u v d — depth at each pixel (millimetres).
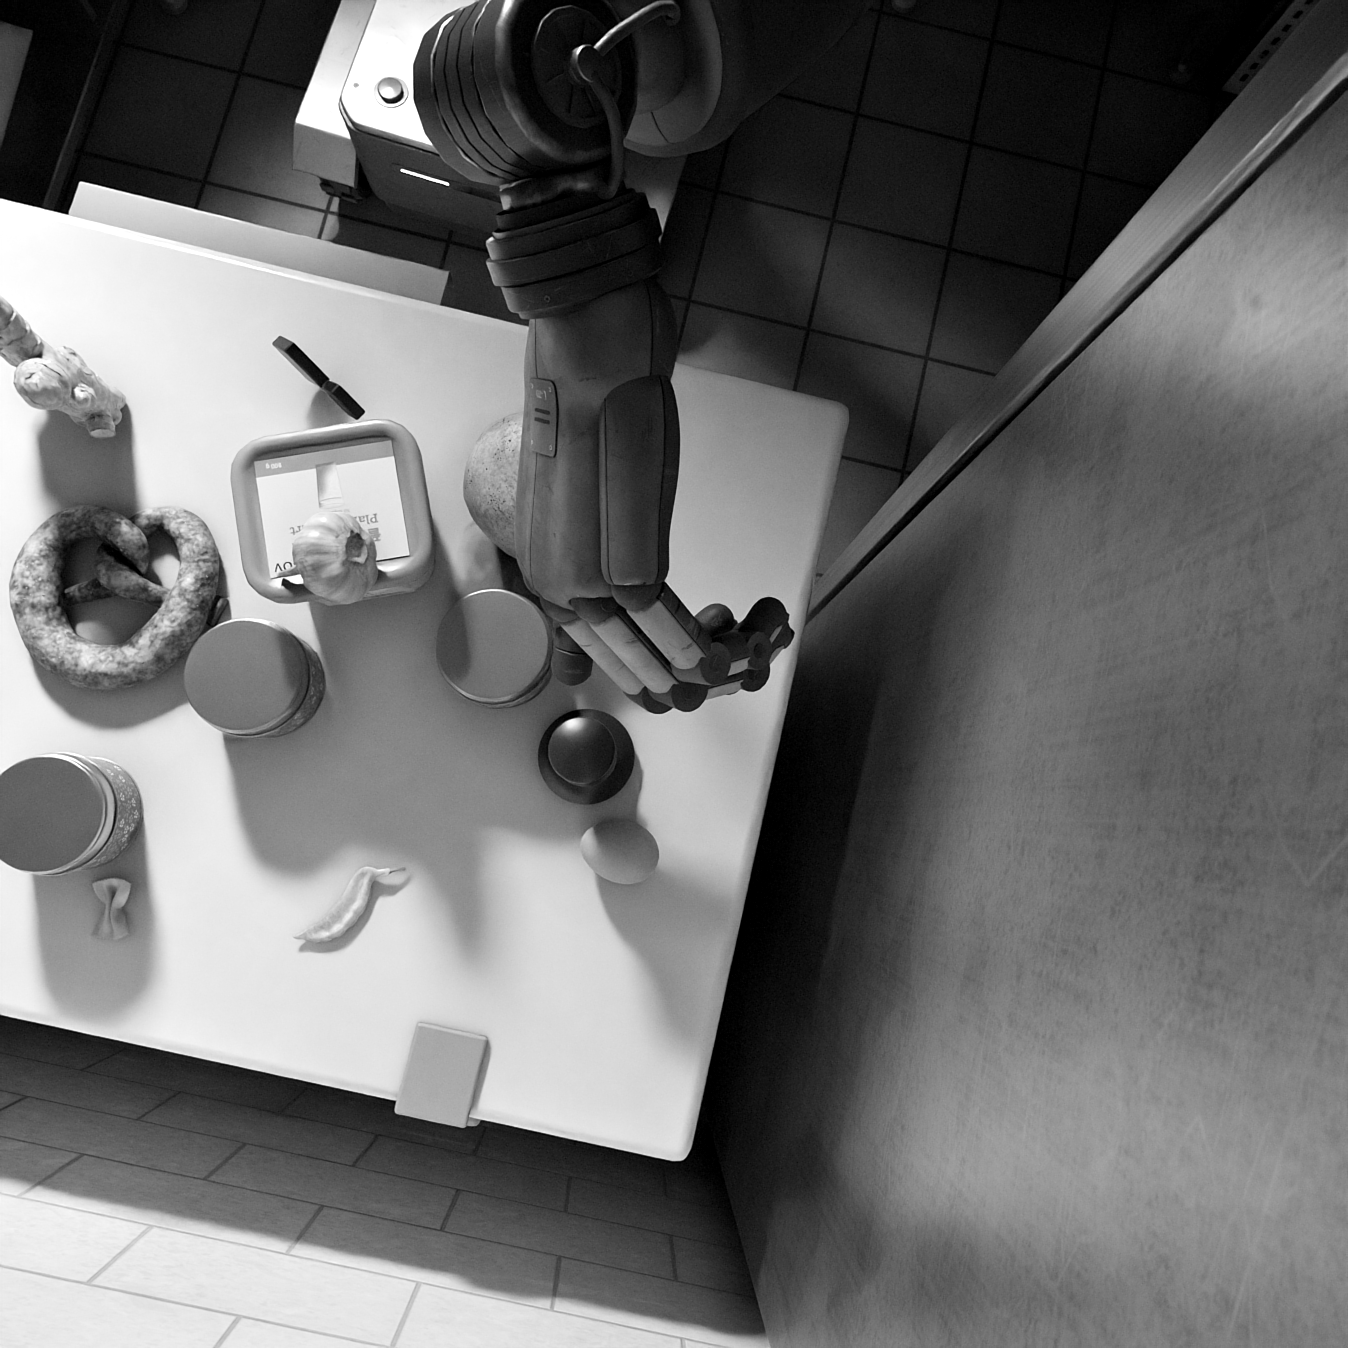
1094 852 434
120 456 827
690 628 587
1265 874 318
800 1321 698
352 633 819
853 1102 695
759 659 628
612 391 548
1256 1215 287
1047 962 453
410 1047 777
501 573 832
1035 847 496
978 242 1838
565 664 717
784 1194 825
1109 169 1874
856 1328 585
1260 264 411
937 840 649
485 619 768
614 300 541
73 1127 951
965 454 818
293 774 802
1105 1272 353
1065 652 515
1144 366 502
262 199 1765
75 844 728
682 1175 1195
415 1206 949
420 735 812
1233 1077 310
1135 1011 373
